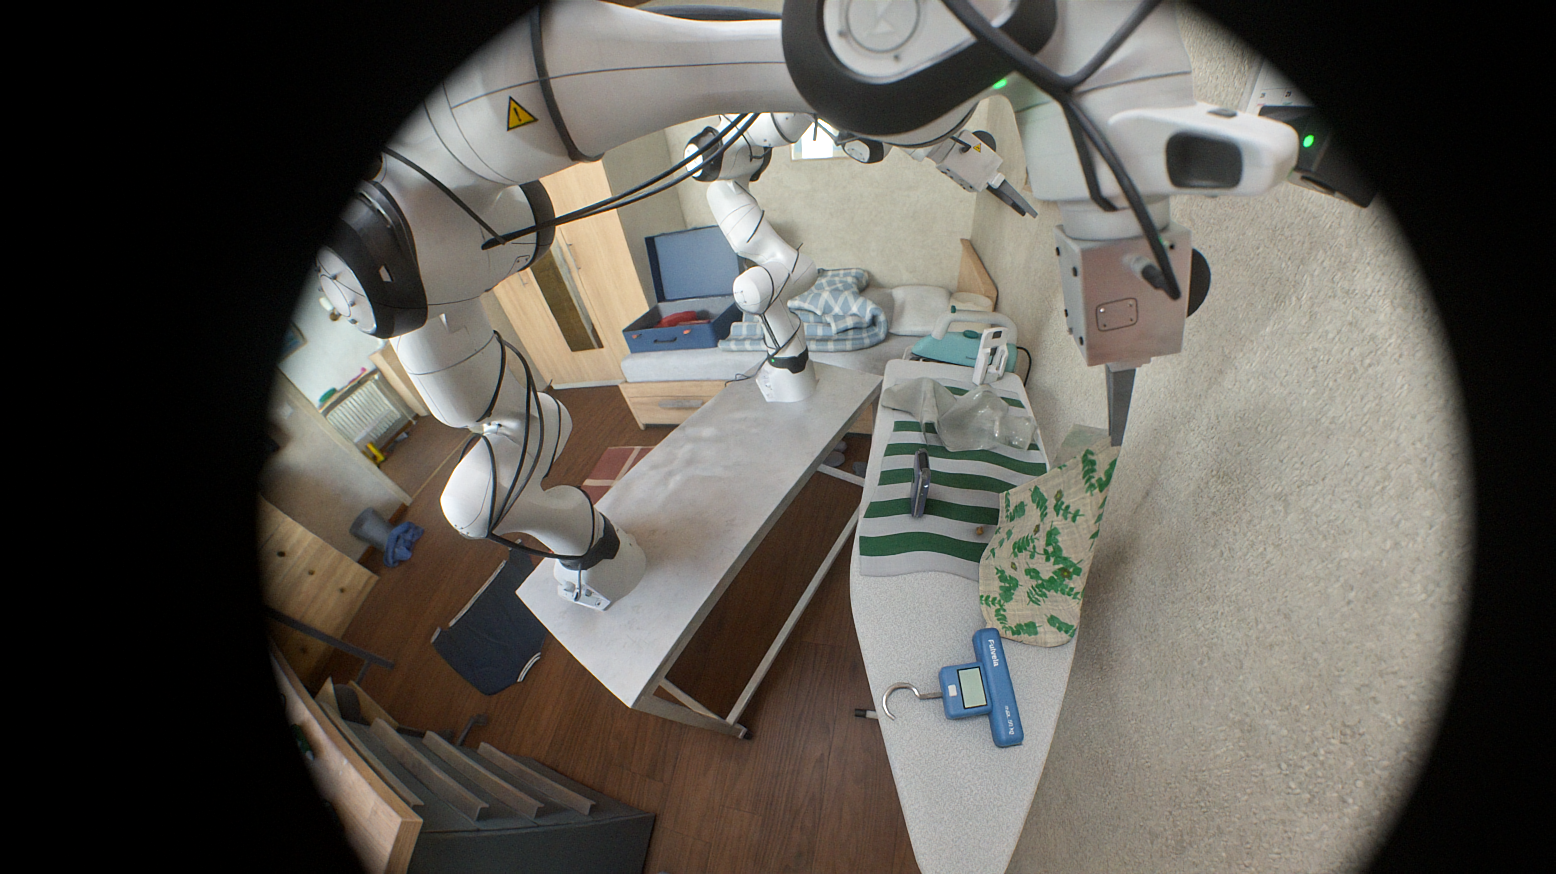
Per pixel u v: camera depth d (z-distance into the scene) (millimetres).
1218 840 194
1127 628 426
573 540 498
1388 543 119
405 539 1449
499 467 346
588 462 1916
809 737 1091
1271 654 204
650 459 872
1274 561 216
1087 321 172
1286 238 171
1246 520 252
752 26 117
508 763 689
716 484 813
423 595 1298
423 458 2069
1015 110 111
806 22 71
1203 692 272
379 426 2127
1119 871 297
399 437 2266
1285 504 208
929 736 363
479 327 247
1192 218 281
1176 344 164
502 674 1110
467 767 521
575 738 1014
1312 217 141
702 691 1169
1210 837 204
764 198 1883
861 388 1055
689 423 962
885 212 1916
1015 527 447
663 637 586
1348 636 140
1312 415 179
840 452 1901
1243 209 207
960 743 357
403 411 2373
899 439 658
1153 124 77
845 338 1666
